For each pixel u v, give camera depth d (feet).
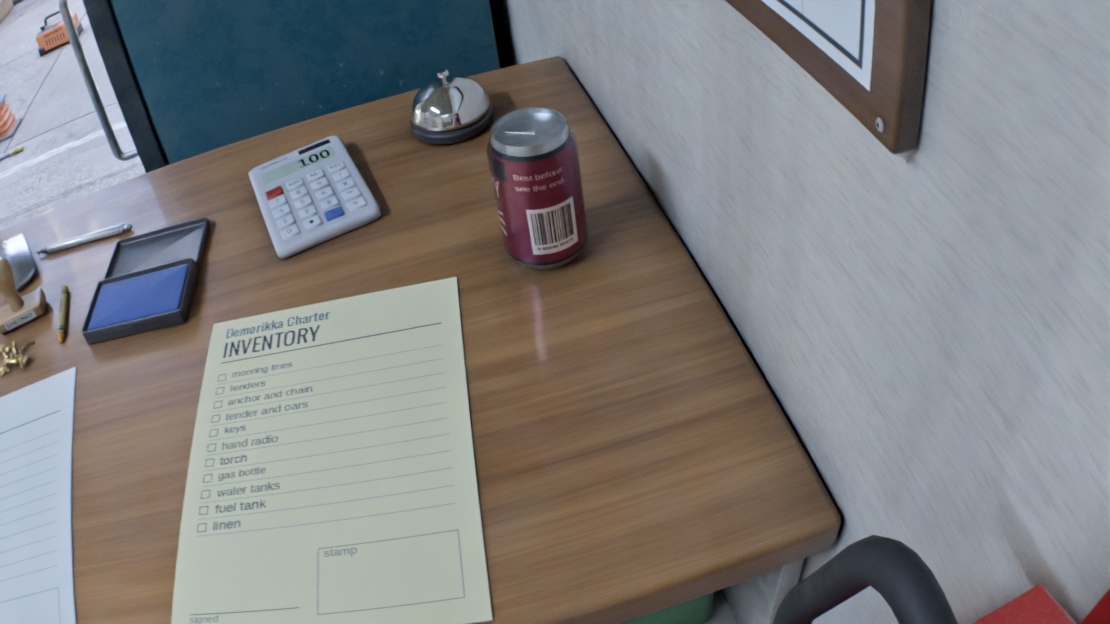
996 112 0.823
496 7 4.419
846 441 1.499
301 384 1.997
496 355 1.997
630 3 2.093
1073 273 0.754
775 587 1.918
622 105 2.476
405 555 1.620
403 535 1.656
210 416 1.953
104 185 9.217
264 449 1.859
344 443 1.849
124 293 2.297
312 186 2.522
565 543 1.607
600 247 2.233
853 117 1.173
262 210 2.488
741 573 1.566
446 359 2.000
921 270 1.097
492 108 2.759
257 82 3.850
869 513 1.452
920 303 1.121
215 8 3.535
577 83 2.893
